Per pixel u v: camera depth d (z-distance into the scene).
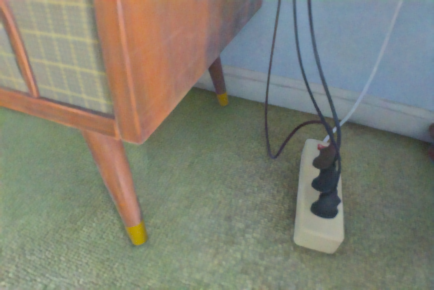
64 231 0.359
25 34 0.174
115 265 0.331
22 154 0.458
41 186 0.411
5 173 0.423
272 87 0.606
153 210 0.395
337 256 0.361
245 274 0.335
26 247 0.335
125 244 0.353
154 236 0.364
